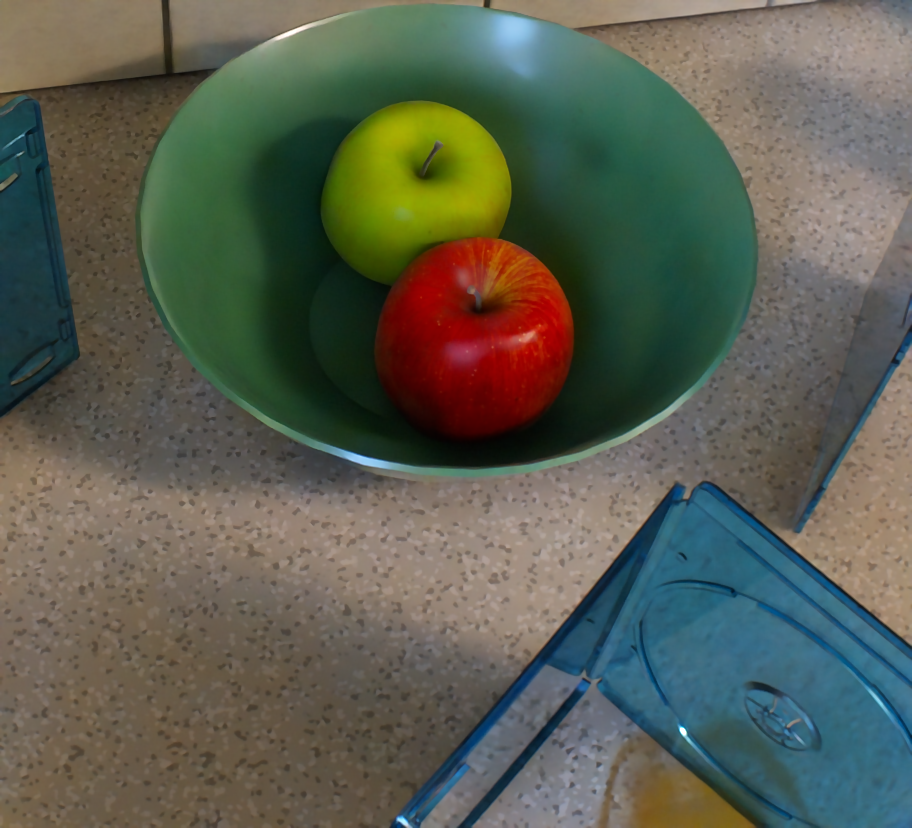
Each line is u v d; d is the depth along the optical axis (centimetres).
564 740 56.5
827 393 66.7
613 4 80.5
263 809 54.9
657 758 55.7
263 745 56.7
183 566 62.0
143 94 79.1
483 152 65.8
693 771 55.1
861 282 70.7
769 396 66.7
